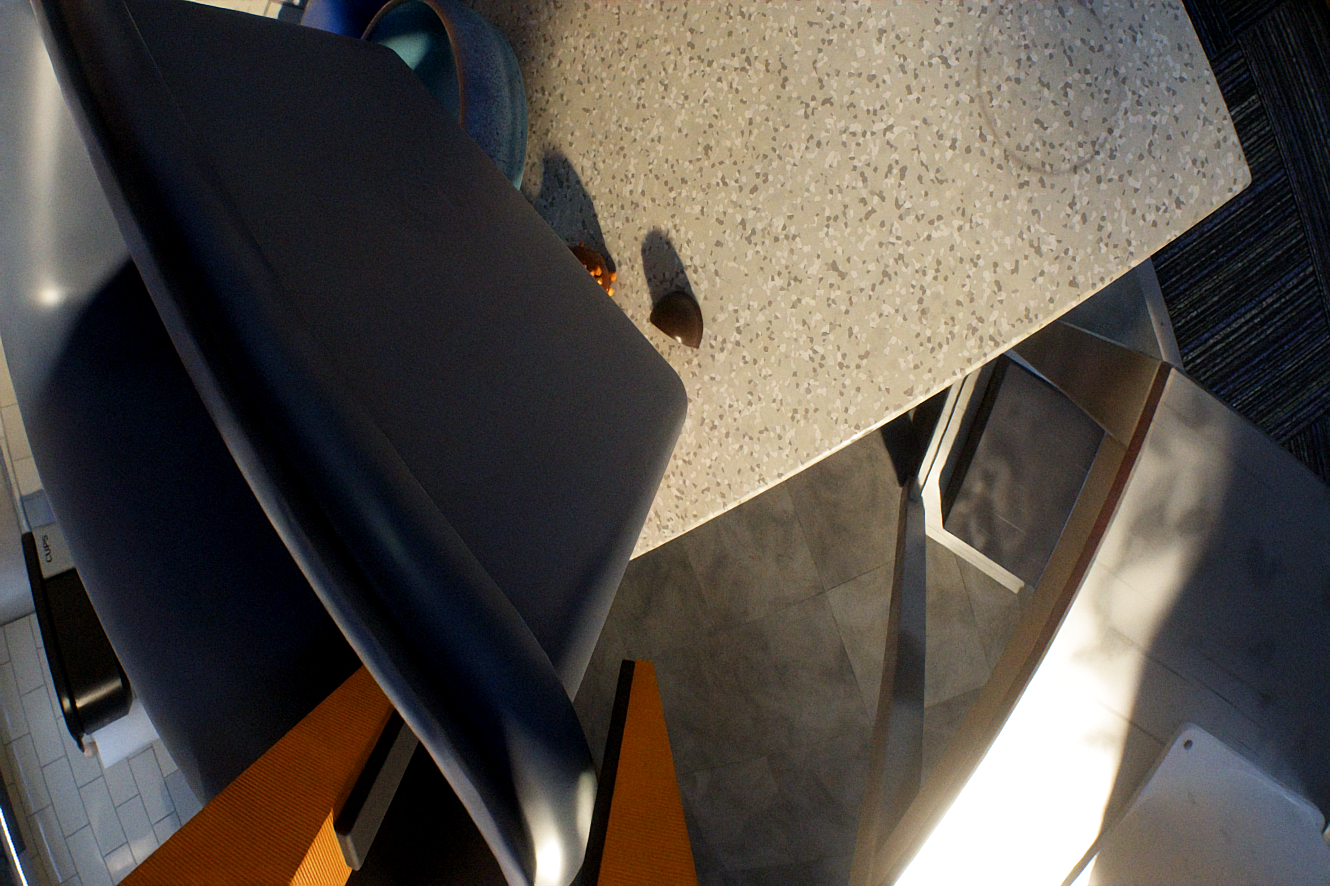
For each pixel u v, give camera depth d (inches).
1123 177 6.48
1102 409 9.62
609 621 58.66
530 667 2.38
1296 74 21.83
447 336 4.20
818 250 9.11
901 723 17.82
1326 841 5.26
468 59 9.07
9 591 27.28
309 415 2.28
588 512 4.00
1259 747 6.30
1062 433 27.47
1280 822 5.21
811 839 49.86
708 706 53.84
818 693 47.68
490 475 3.58
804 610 47.42
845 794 47.44
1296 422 24.92
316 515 2.15
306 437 2.25
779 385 9.78
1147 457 7.39
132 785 36.37
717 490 10.66
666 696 56.29
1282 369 25.31
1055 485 27.96
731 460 10.44
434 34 11.21
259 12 12.87
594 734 62.45
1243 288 26.54
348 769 2.01
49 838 27.77
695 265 10.27
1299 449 24.89
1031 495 28.77
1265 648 6.27
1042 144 7.06
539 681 2.39
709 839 56.26
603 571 3.89
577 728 2.49
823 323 9.24
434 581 2.27
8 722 28.09
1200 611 6.99
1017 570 29.60
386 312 3.82
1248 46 23.70
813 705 48.06
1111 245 6.72
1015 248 7.51
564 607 3.34
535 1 11.24
